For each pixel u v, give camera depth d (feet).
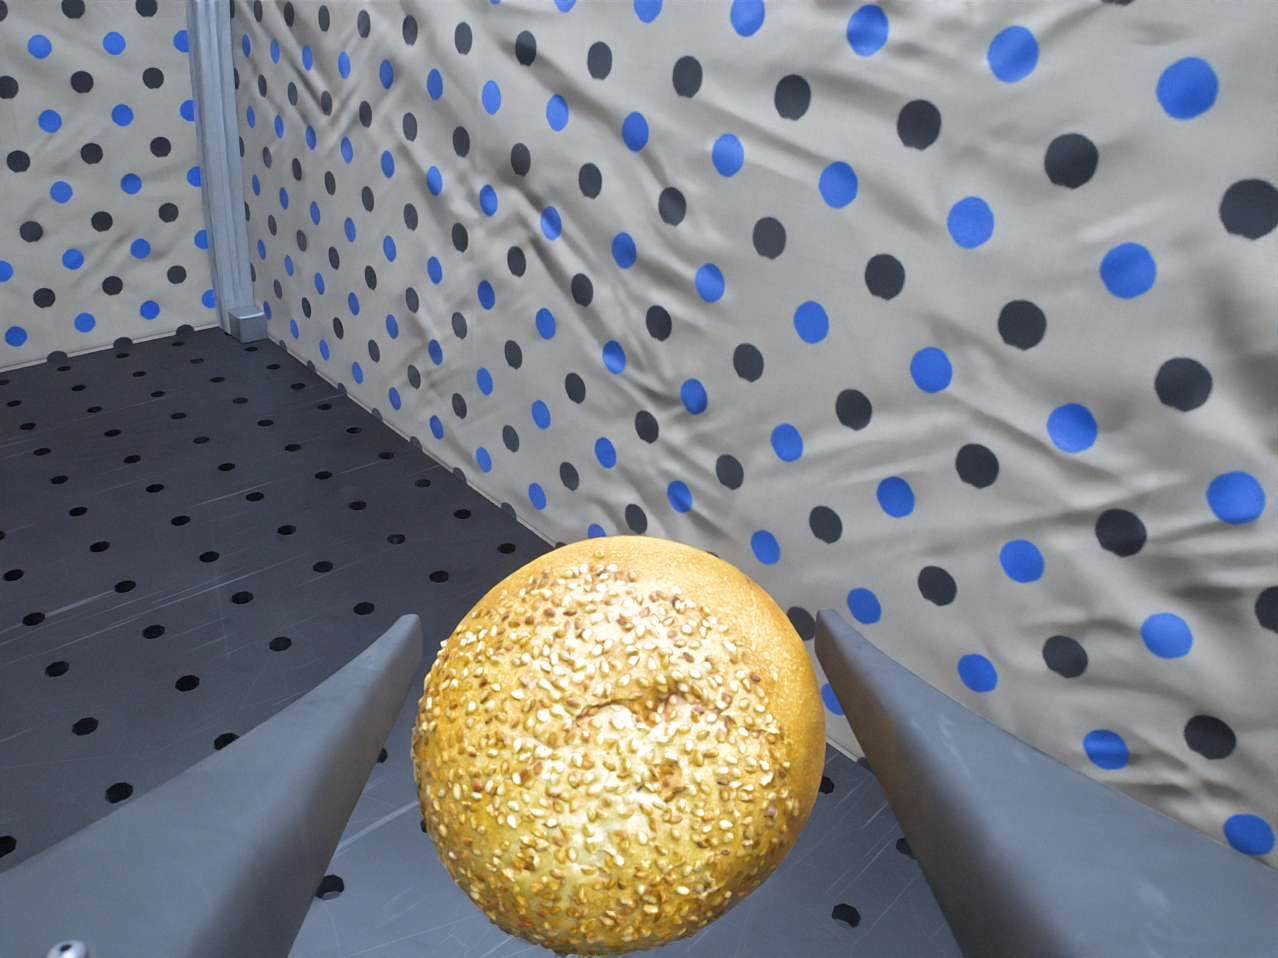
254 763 0.328
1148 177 0.864
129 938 0.224
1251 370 0.849
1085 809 0.293
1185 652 0.983
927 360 1.118
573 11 1.366
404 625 0.497
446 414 2.028
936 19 0.969
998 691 1.187
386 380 2.195
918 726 0.365
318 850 0.327
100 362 2.421
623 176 1.401
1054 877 0.256
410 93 1.755
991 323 1.040
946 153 1.014
